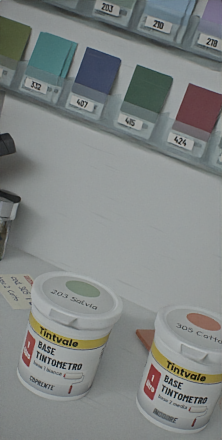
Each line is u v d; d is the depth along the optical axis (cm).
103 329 91.0
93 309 90.9
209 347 90.0
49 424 88.8
